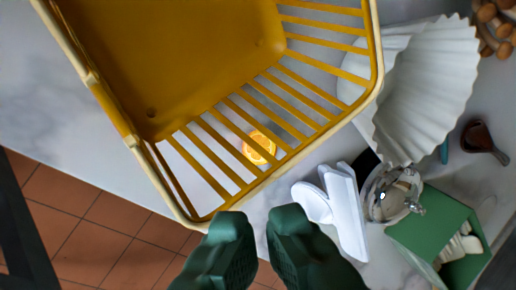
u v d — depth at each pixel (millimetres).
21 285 428
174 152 294
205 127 270
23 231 520
